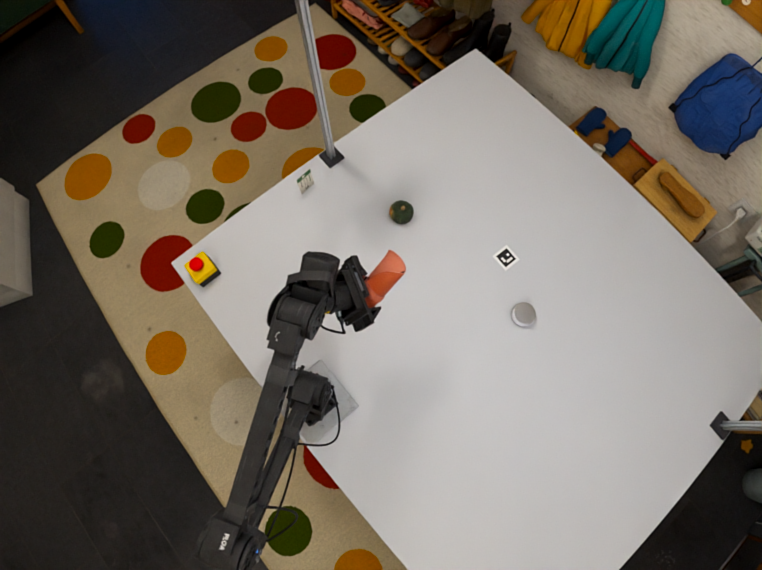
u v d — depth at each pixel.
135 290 1.932
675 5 1.180
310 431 1.071
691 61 1.262
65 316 1.898
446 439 1.083
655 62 1.376
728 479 1.700
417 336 1.159
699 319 1.176
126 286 1.938
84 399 1.790
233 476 1.707
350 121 2.201
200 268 1.132
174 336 1.873
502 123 1.359
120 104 2.250
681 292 1.199
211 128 2.189
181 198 2.070
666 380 1.125
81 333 1.876
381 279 0.809
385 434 1.086
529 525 1.021
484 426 1.092
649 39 1.250
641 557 1.616
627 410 1.102
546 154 1.327
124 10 2.479
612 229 1.255
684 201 1.410
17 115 2.245
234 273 1.206
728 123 1.203
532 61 1.856
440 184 1.291
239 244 1.232
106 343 1.864
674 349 1.150
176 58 2.343
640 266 1.221
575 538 1.010
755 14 0.988
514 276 1.209
